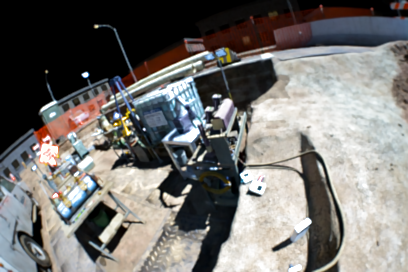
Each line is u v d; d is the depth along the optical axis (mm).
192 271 1006
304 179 694
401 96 429
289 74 1598
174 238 1429
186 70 4114
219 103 1205
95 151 5939
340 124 713
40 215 2337
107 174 3455
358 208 281
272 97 1522
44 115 4929
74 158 5107
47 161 4026
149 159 3252
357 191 337
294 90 1422
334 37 2318
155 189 2358
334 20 2048
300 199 607
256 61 3003
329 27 2315
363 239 175
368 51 1065
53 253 1159
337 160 536
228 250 532
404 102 384
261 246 491
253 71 3137
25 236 823
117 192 2592
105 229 1373
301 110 1104
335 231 289
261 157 1002
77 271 946
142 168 3151
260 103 1543
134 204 2161
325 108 965
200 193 1986
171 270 1052
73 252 1275
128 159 3546
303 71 1514
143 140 3088
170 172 2673
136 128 3209
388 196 196
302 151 840
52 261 981
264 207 672
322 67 1385
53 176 1705
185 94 2844
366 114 619
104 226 1396
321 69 1379
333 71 1263
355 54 1132
